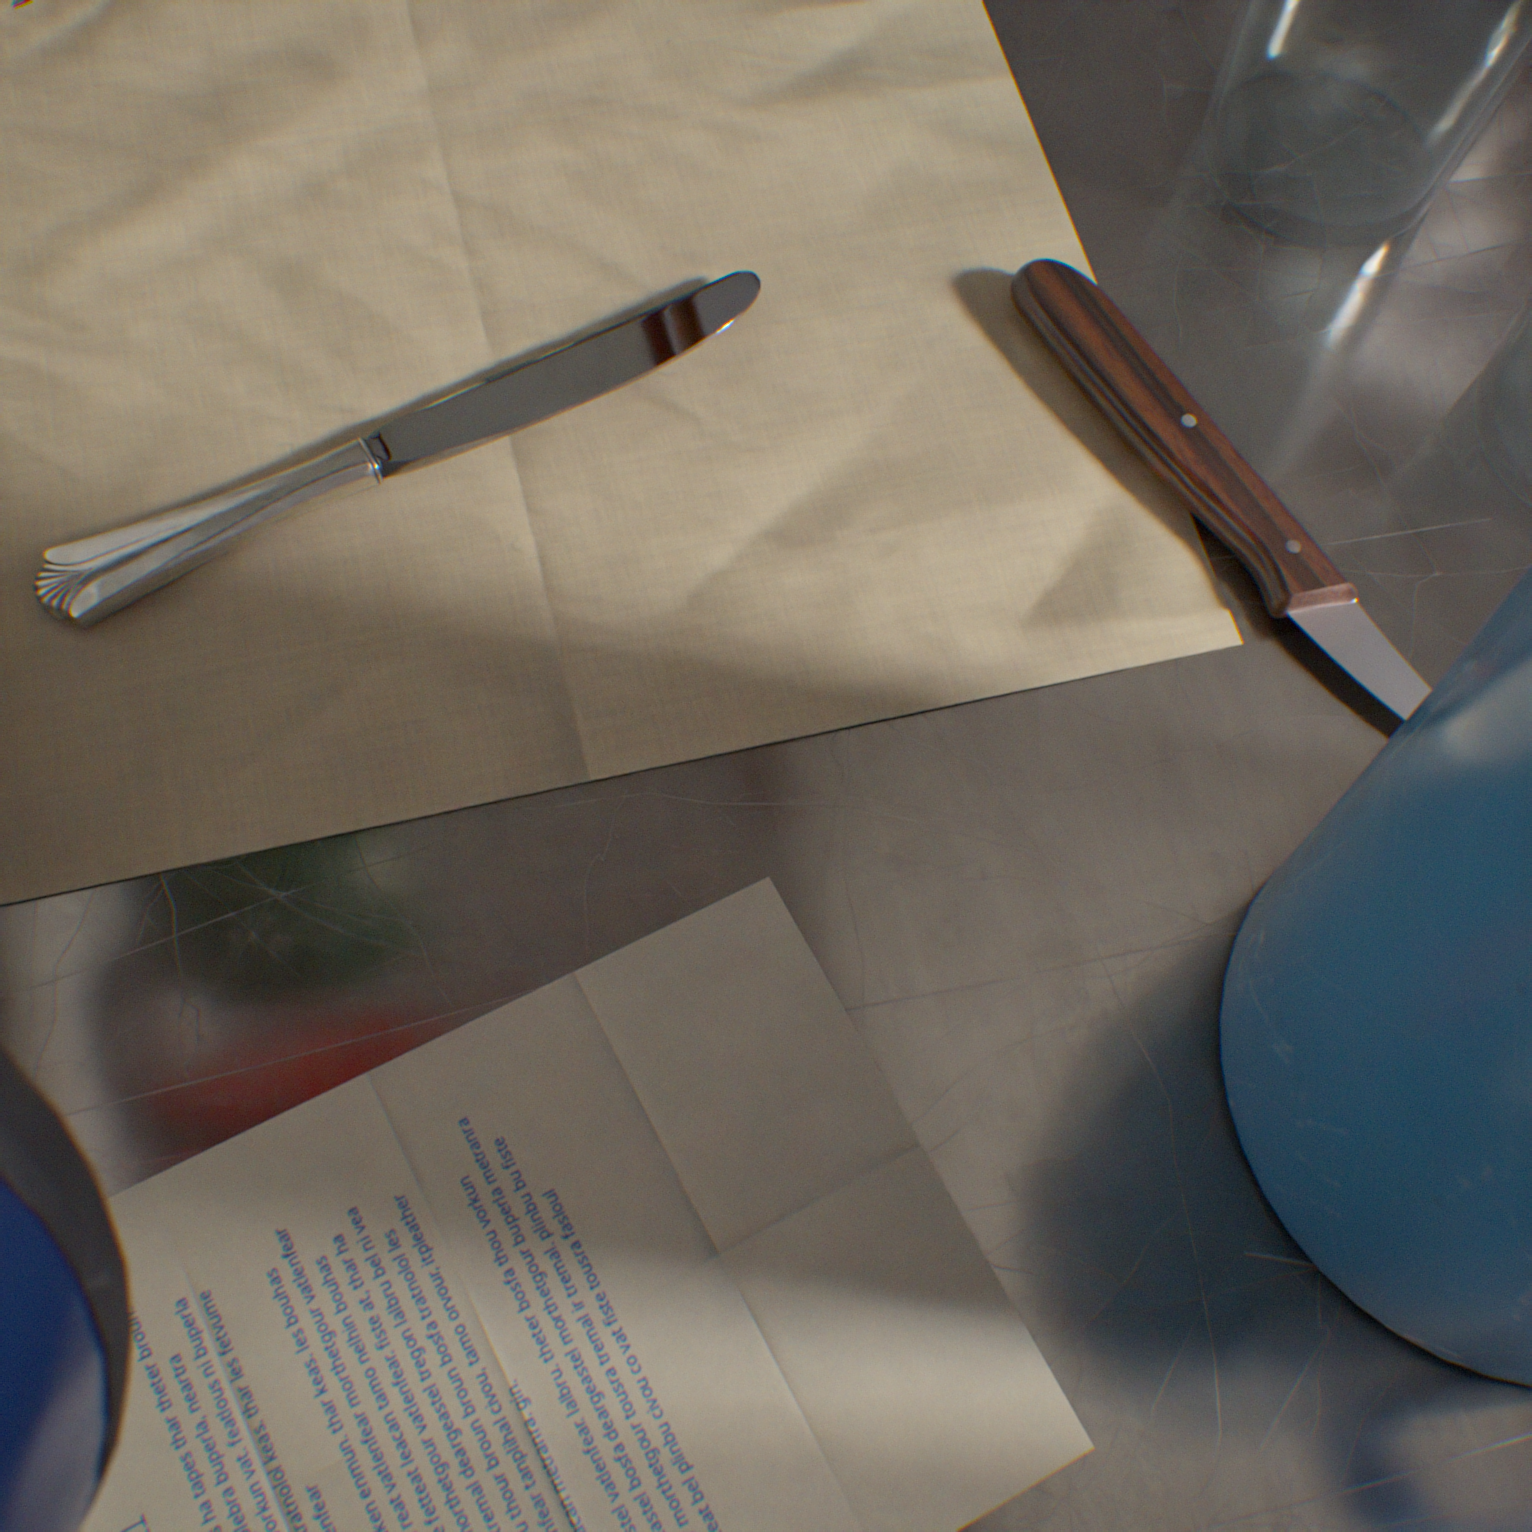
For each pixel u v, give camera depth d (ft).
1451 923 0.821
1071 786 1.236
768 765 1.229
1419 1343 1.077
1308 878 1.040
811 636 1.269
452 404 1.305
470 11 1.492
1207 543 1.324
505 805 1.206
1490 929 0.787
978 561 1.303
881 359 1.371
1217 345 1.399
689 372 1.356
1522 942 0.763
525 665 1.247
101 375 1.324
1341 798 1.081
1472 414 1.387
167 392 1.321
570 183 1.424
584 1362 1.062
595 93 1.463
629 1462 1.041
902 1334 1.080
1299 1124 1.032
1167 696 1.270
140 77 1.442
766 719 1.240
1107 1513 1.046
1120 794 1.236
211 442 1.306
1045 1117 1.140
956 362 1.374
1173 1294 1.100
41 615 1.240
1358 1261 1.044
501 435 1.299
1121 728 1.257
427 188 1.413
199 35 1.464
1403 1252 0.990
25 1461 0.367
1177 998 1.178
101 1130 1.102
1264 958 1.086
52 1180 0.392
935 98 1.483
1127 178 1.464
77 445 1.298
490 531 1.289
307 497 1.263
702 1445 1.047
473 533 1.287
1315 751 1.259
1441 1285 0.983
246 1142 1.103
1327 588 1.274
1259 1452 1.065
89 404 1.313
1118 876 1.211
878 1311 1.084
